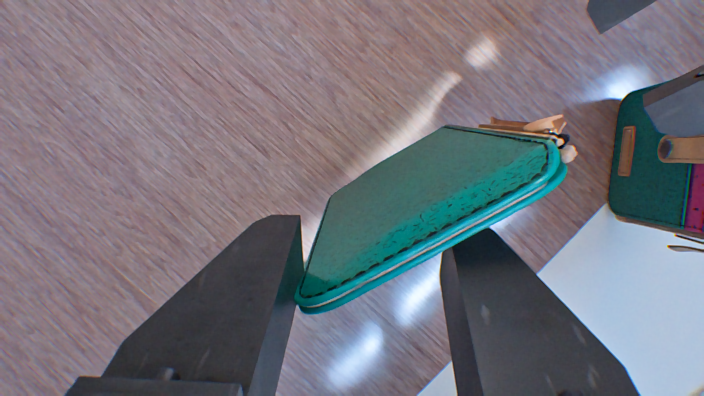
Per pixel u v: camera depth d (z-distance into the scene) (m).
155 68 0.358
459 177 0.151
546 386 0.094
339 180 0.359
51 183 0.368
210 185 0.363
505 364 0.099
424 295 0.362
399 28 0.349
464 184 0.140
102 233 0.369
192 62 0.357
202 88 0.358
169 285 0.370
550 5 0.343
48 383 0.380
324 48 0.352
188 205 0.365
